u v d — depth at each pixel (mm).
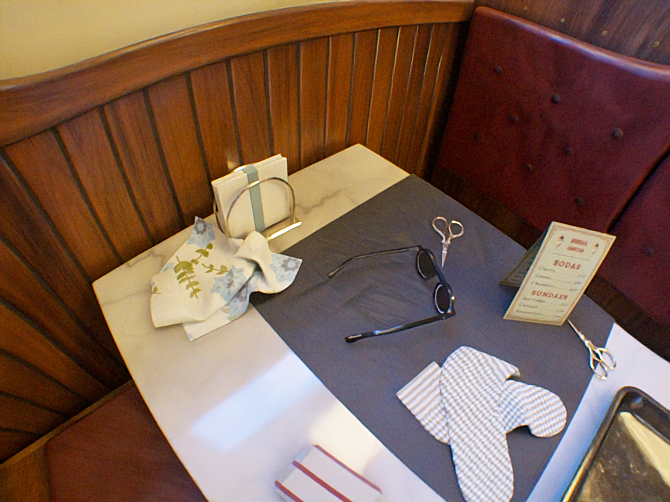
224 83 471
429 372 409
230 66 461
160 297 446
